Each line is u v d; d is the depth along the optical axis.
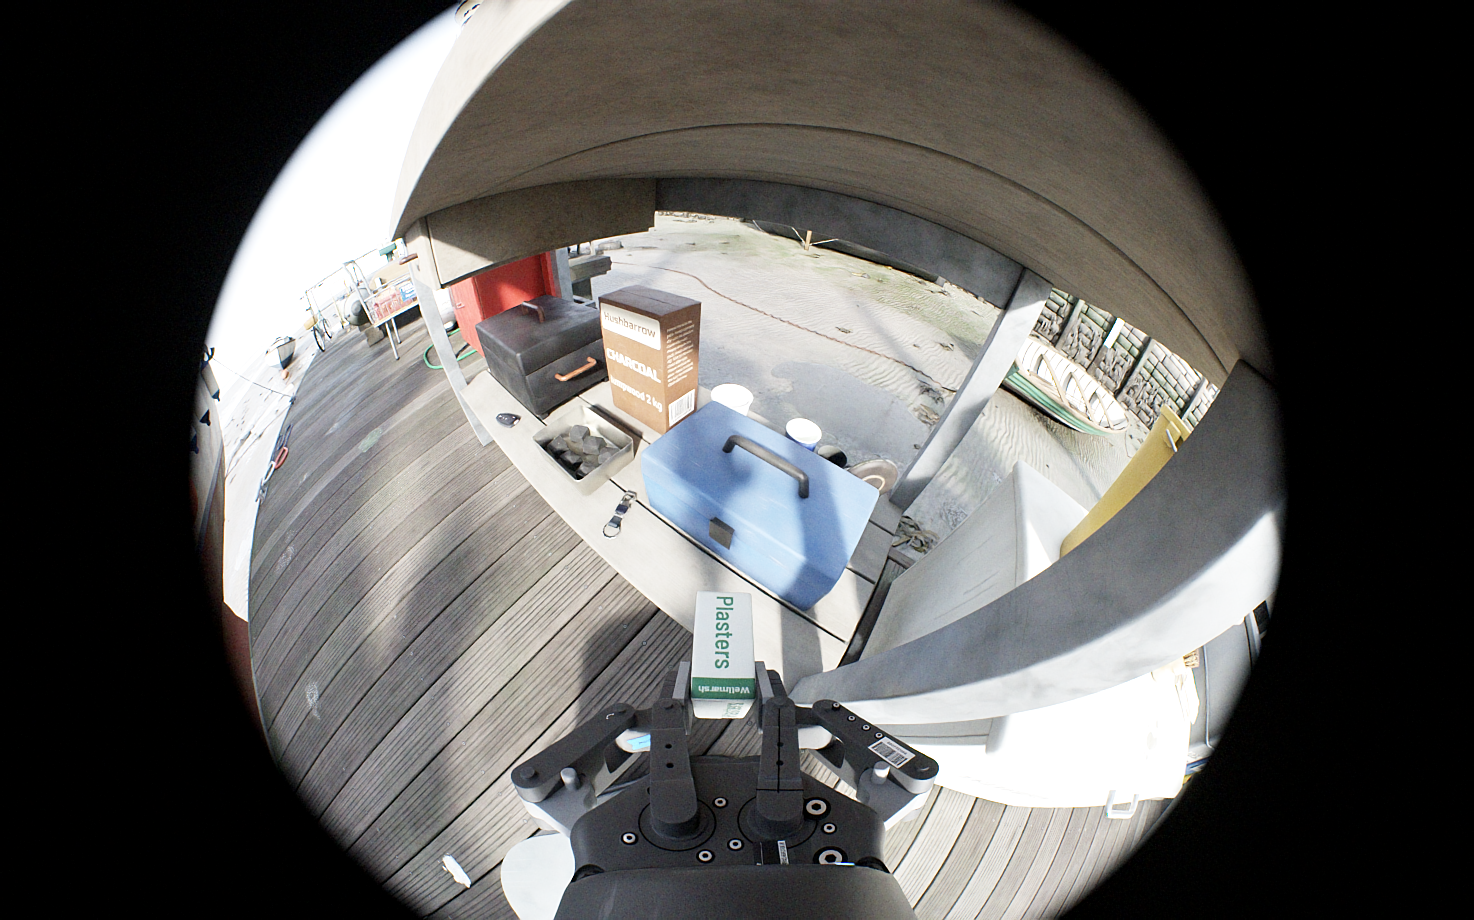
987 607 0.128
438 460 0.884
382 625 0.465
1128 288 0.056
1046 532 0.312
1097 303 0.149
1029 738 0.143
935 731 0.250
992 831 0.282
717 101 0.059
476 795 0.293
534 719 0.471
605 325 0.600
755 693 0.121
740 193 0.445
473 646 0.537
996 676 0.090
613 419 0.758
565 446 0.636
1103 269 0.064
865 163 0.117
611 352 0.646
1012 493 0.408
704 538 0.527
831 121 0.065
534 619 0.627
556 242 0.415
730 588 0.507
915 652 0.174
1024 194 0.054
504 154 0.085
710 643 0.139
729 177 0.407
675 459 0.481
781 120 0.075
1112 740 0.101
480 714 0.435
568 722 0.489
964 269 0.335
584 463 0.601
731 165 0.241
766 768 0.066
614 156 0.167
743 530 0.434
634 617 0.683
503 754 0.391
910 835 0.339
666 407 0.658
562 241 0.423
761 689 0.119
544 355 0.610
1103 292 0.100
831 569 0.387
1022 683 0.080
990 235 0.191
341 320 1.929
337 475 0.708
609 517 0.566
